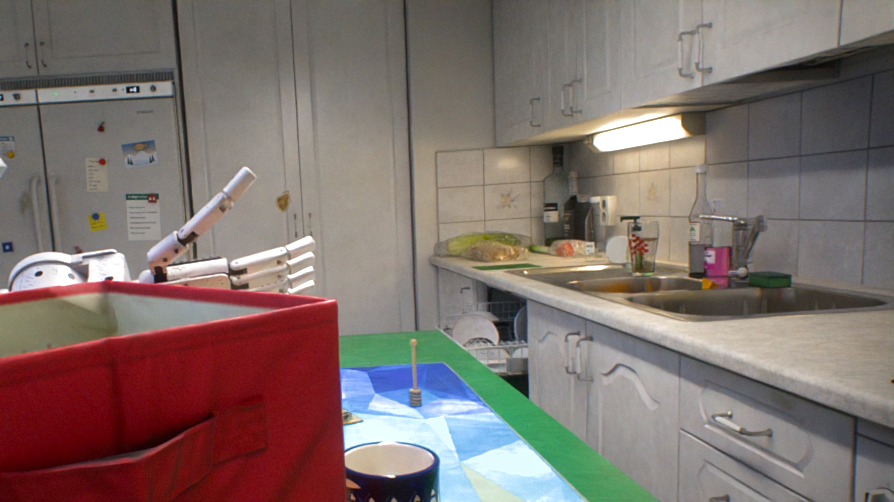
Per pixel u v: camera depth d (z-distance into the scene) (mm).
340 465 383
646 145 2508
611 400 1552
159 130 3176
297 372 358
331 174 3257
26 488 264
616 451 1543
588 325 1648
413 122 3170
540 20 2547
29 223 3227
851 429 875
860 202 1577
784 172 1813
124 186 3207
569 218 3026
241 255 3302
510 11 2861
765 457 1043
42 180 3203
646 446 1408
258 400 341
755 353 1042
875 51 1506
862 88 1556
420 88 3152
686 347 1188
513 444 958
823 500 929
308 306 359
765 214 1898
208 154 3244
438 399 1193
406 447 650
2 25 3171
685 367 1249
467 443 972
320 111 3221
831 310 1321
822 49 1233
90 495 274
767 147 1872
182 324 500
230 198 625
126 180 3203
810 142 1714
